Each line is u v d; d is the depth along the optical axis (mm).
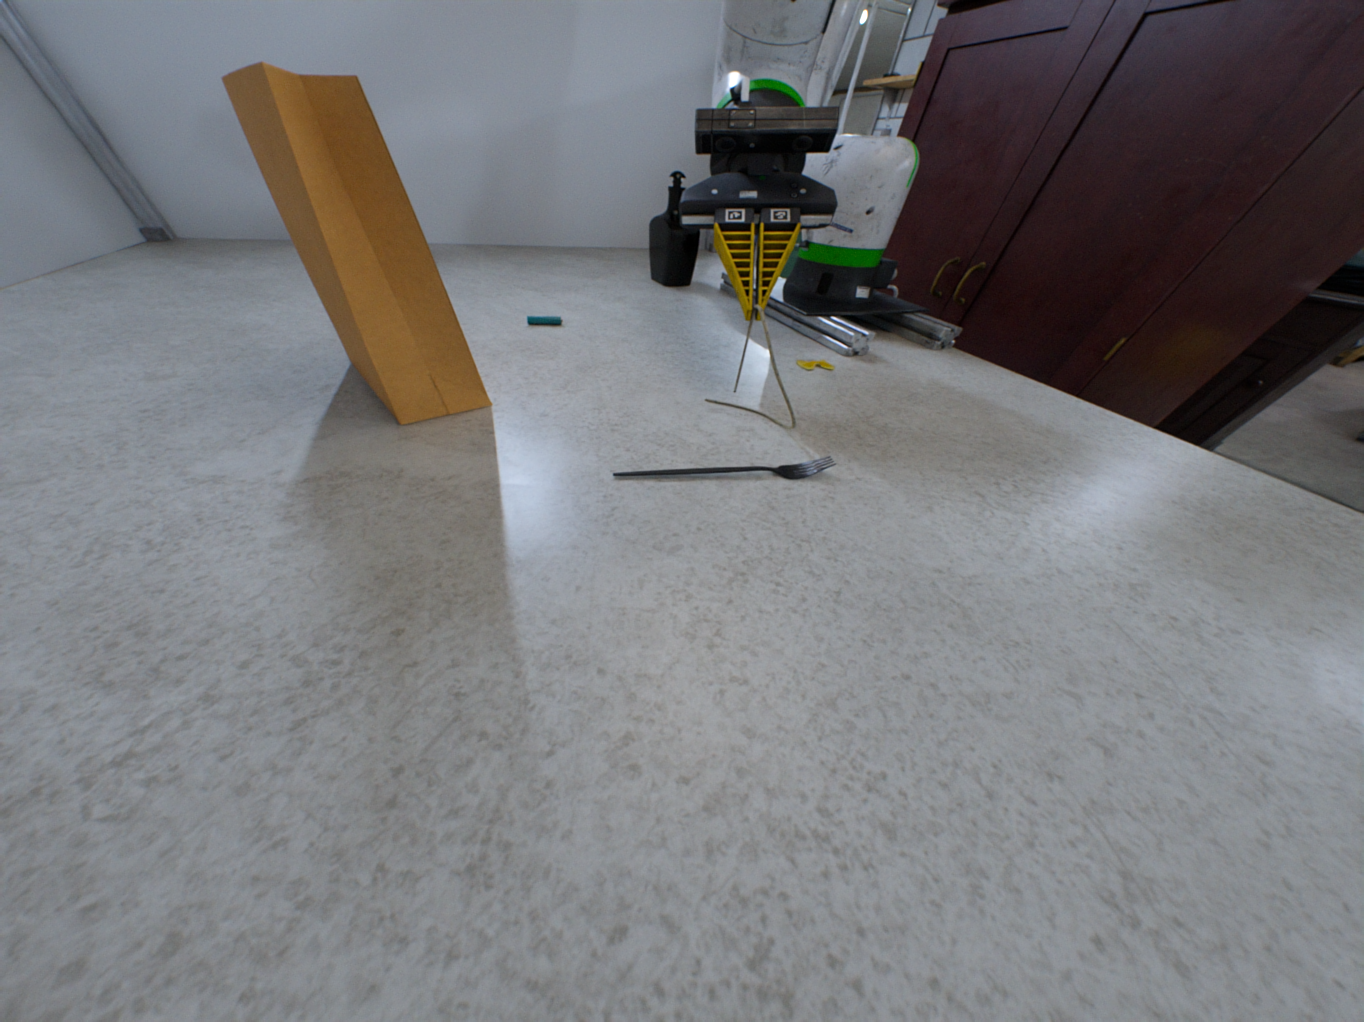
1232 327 1099
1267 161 730
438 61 887
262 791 169
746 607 257
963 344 1279
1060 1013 138
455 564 268
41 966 131
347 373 470
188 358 471
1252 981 147
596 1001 133
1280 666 251
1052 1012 138
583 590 259
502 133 1000
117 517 278
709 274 1046
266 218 971
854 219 643
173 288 661
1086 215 961
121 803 163
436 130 960
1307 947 155
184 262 786
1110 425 507
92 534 266
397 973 135
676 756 190
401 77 886
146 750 177
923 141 1242
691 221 447
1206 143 788
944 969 144
